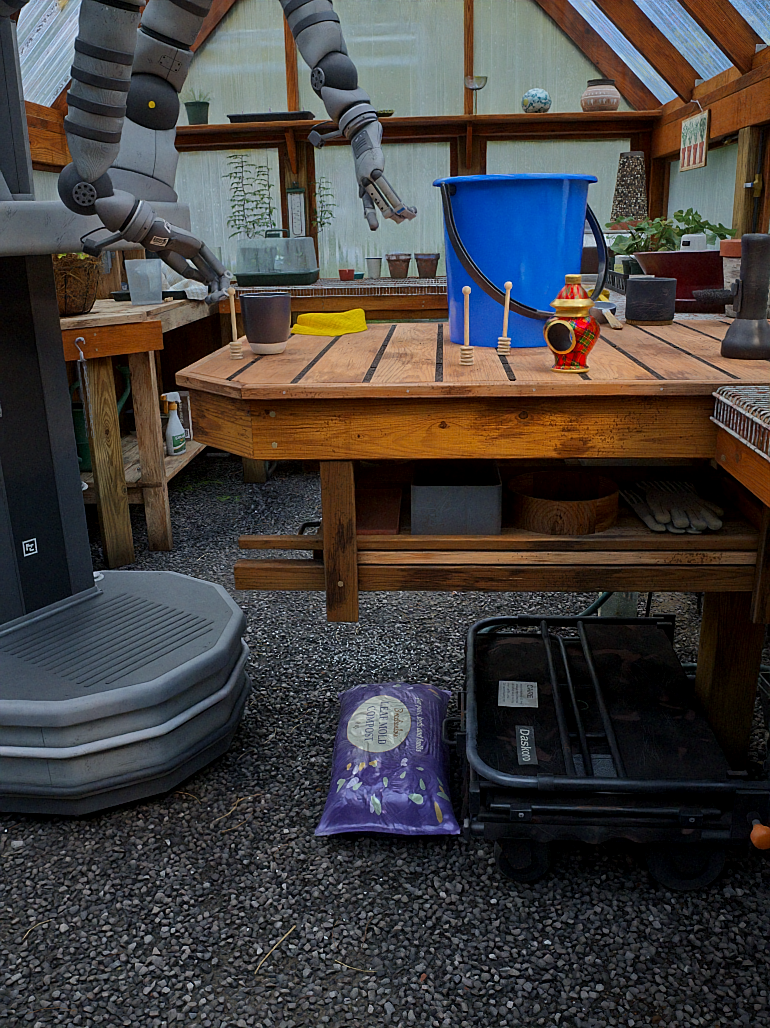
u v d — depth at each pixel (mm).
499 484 1238
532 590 1217
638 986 1161
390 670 2050
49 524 1728
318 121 3366
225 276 1364
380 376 1161
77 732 1443
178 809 1557
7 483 1635
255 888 1370
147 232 1268
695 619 2267
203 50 3542
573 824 1283
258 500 3369
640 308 1673
